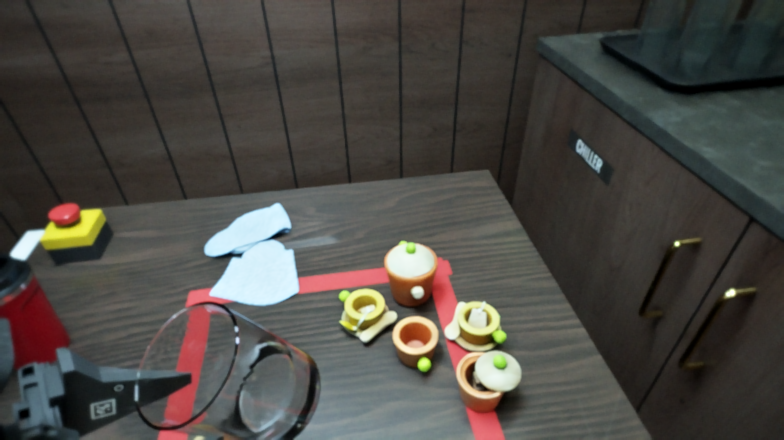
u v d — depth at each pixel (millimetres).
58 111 1059
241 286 690
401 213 831
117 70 1024
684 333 729
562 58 970
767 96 778
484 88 1191
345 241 773
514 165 1359
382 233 787
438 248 753
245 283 694
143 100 1072
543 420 520
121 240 789
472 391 504
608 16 1127
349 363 584
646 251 785
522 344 601
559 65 985
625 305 862
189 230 806
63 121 1074
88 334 632
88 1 937
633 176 795
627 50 964
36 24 948
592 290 970
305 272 716
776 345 570
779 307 560
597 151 892
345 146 1228
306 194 885
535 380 560
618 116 816
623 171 820
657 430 816
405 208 842
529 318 635
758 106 750
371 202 860
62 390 299
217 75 1064
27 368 321
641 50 962
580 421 518
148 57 1018
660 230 745
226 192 1258
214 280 707
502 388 497
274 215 809
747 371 616
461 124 1245
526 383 557
